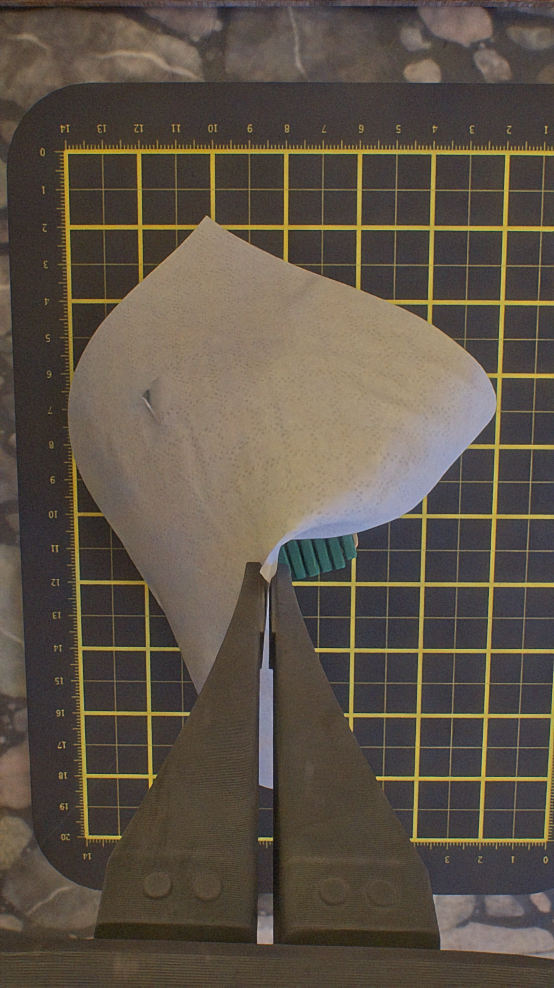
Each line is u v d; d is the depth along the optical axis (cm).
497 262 29.4
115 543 31.0
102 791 32.3
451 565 31.0
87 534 30.9
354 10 28.6
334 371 23.9
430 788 32.2
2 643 31.8
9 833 32.9
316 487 21.5
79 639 31.5
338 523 22.7
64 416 30.3
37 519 30.9
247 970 11.3
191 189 29.2
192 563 24.2
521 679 31.6
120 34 28.7
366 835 14.2
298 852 13.8
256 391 23.6
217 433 23.4
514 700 31.7
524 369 30.0
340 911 12.9
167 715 31.9
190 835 13.9
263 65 28.8
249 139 28.9
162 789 14.8
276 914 14.0
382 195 29.2
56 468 30.6
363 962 11.5
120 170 29.1
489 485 30.5
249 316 26.0
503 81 28.8
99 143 29.0
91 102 28.8
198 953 11.4
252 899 13.1
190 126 28.9
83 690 31.8
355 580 31.1
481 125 28.8
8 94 29.0
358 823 14.4
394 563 31.0
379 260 29.5
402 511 23.4
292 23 28.6
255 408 23.3
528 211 29.2
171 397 24.0
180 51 28.8
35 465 30.6
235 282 27.6
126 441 25.3
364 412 23.1
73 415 27.3
